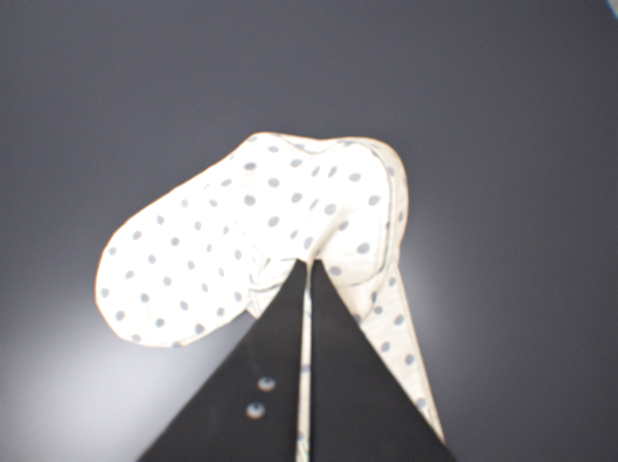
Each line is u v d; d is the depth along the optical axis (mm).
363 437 63
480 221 198
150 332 189
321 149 173
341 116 207
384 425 66
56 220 199
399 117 206
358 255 149
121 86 209
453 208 199
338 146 154
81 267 196
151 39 213
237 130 206
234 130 206
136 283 192
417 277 194
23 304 193
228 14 215
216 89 209
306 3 216
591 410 185
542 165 203
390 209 146
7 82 210
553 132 205
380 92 209
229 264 182
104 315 191
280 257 146
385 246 151
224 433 62
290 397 71
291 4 216
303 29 214
